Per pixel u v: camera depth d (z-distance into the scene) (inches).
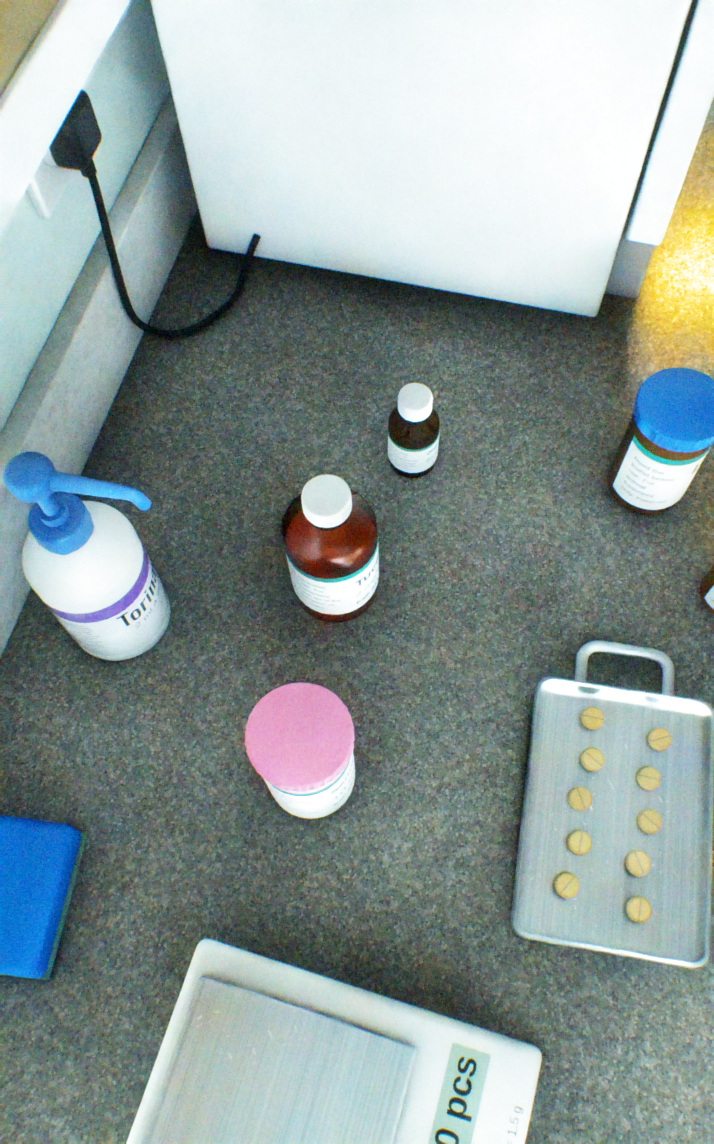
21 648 26.30
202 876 23.63
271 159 27.72
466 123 25.02
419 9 22.50
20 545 25.97
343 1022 20.97
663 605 26.64
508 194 26.78
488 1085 20.41
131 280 29.29
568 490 28.27
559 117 24.19
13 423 25.26
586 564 27.21
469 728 25.18
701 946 22.50
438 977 22.58
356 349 30.61
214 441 29.15
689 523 27.75
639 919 22.71
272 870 23.68
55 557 21.83
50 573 22.04
